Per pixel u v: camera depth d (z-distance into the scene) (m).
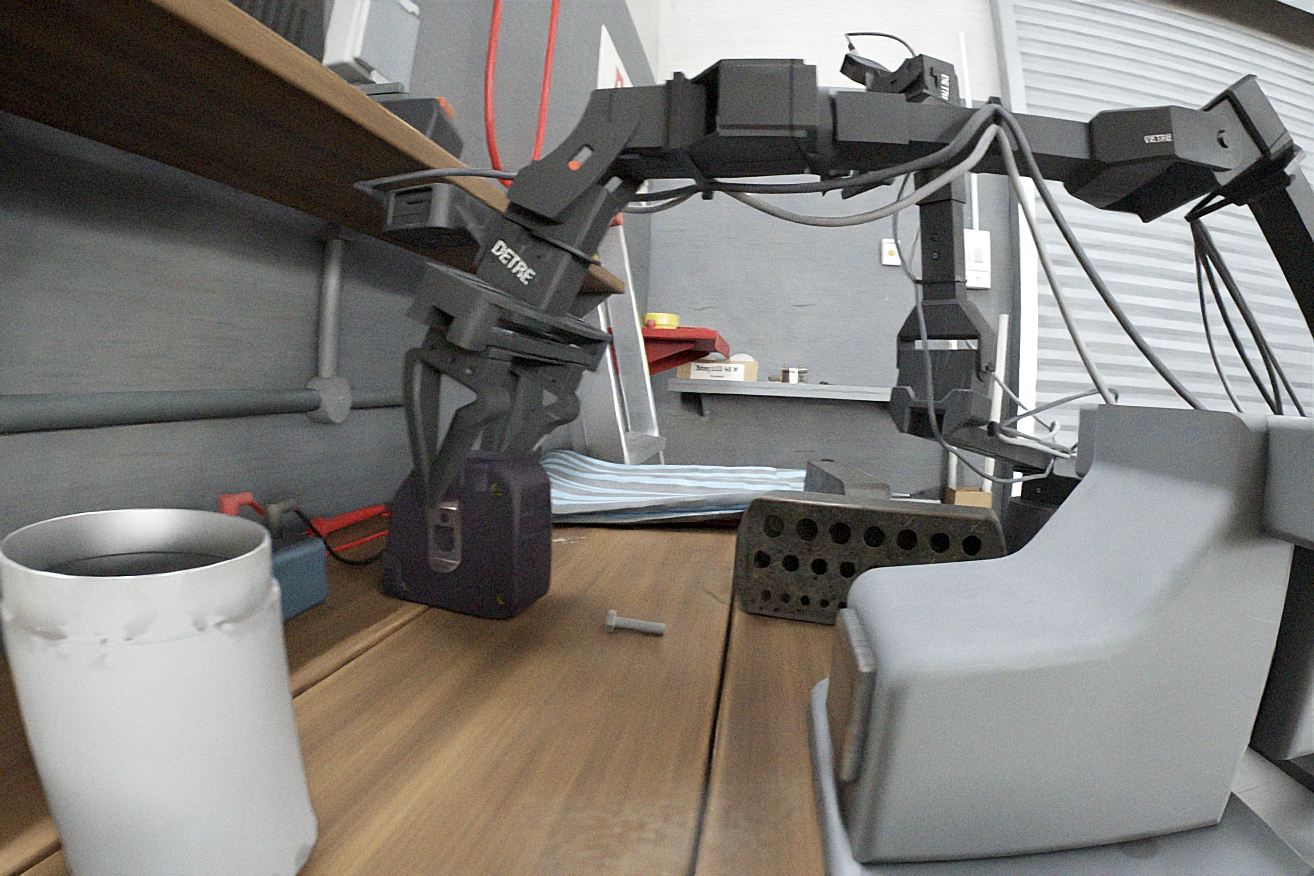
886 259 2.187
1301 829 0.197
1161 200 0.287
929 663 0.128
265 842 0.119
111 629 0.098
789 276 2.261
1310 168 1.856
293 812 0.132
